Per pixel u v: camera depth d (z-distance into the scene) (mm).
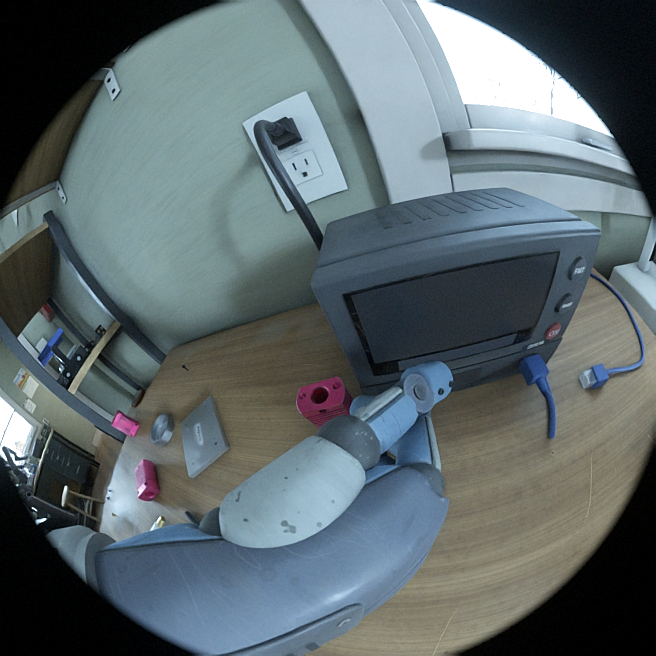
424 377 65
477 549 50
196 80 75
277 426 163
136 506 127
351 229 102
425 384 63
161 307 319
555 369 93
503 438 89
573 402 71
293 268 255
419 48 51
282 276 265
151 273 262
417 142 124
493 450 87
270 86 98
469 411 112
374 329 85
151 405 264
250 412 184
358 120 125
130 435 222
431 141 120
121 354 493
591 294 99
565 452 56
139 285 280
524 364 91
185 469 156
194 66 59
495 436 92
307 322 250
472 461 90
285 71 86
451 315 75
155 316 339
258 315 320
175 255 240
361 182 173
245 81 89
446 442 106
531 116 72
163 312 329
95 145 83
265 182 177
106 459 1401
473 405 113
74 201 132
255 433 165
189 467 150
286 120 109
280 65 79
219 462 153
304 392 123
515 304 66
